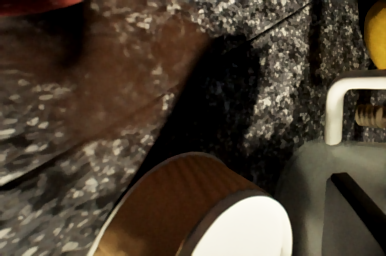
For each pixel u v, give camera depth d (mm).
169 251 106
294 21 231
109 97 140
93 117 136
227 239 113
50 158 130
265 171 197
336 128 194
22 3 114
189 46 169
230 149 181
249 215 121
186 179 134
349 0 287
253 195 118
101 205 138
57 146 130
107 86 140
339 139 199
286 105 216
